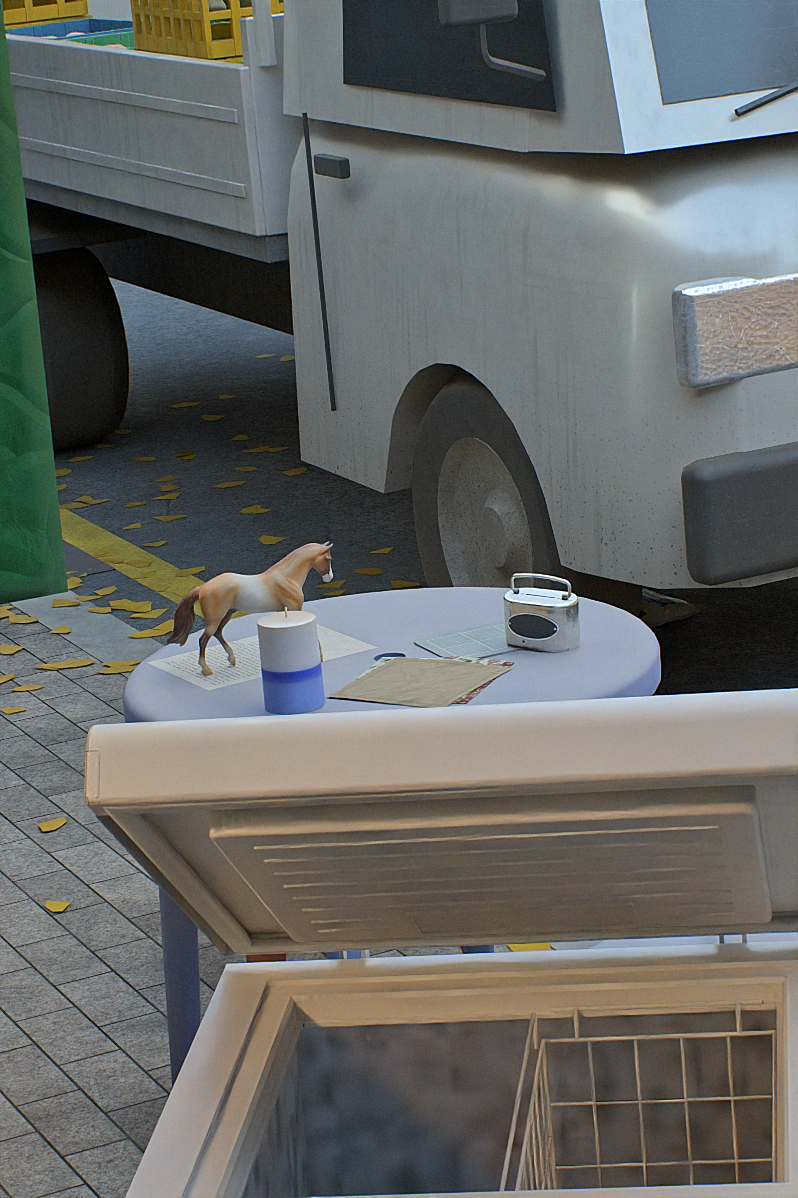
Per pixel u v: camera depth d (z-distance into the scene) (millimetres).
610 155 5510
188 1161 2412
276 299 7872
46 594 2415
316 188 6442
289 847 2383
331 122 6484
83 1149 4282
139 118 7137
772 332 5314
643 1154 2716
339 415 6477
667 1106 2717
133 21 7852
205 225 6946
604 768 2250
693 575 5351
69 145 7616
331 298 6424
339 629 4196
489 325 5760
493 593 4302
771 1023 2685
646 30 5320
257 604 4010
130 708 3956
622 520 5484
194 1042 2636
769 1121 2710
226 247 6856
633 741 2254
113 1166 4221
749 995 2676
